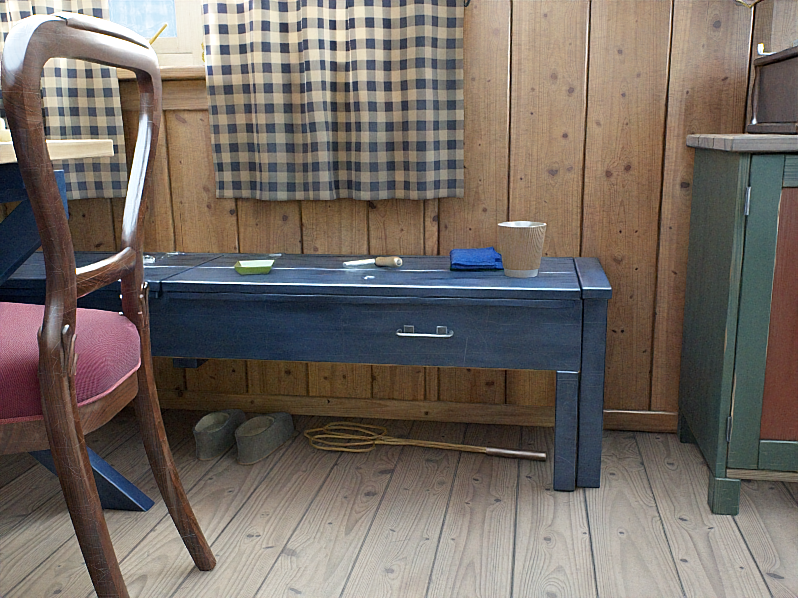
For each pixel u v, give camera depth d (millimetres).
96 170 2013
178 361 1846
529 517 1582
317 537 1517
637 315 1967
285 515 1606
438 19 1806
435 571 1394
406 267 1833
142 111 1291
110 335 1178
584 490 1697
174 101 2038
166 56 2093
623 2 1820
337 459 1875
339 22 1847
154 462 1350
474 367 1695
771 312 1485
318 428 2050
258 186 1938
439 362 1674
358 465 1839
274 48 1840
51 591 1356
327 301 1665
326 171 1858
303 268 1843
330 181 1870
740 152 1416
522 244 1659
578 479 1706
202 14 1888
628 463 1829
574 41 1856
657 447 1917
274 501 1667
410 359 1684
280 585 1359
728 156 1514
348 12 1795
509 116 1928
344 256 2010
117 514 1623
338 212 2043
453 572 1390
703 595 1315
